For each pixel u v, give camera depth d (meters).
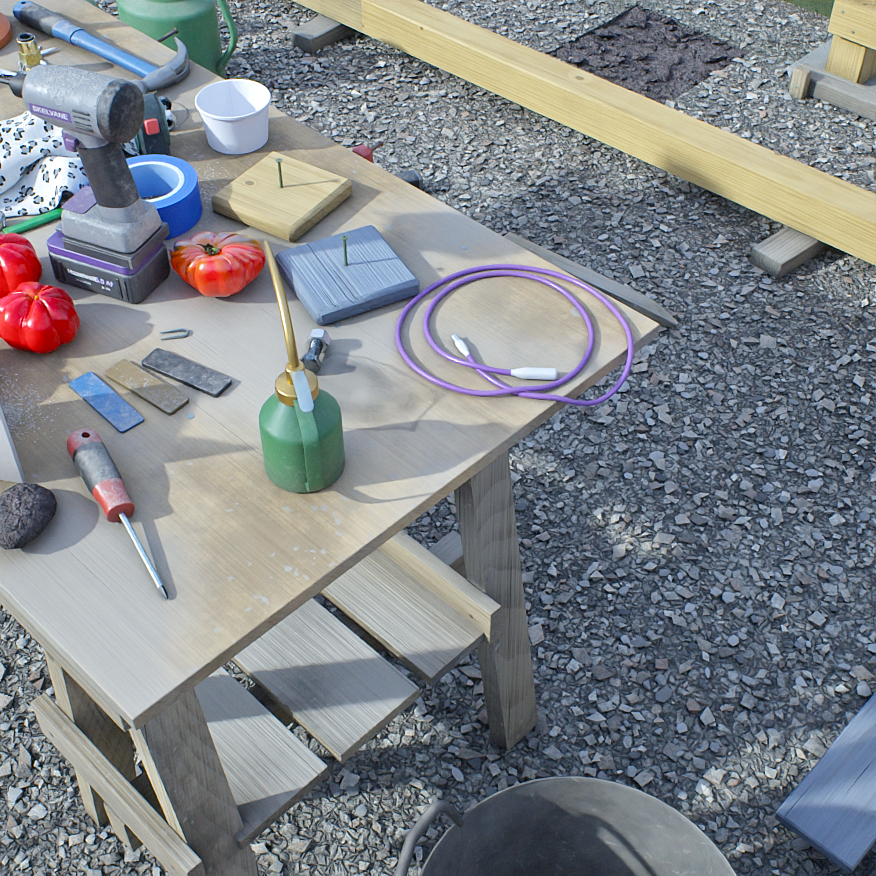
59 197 1.495
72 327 1.318
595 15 3.580
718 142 2.841
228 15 3.116
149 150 1.574
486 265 1.433
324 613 1.718
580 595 2.107
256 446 1.233
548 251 2.726
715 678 1.990
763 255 2.713
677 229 2.853
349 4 3.390
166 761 1.352
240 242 1.391
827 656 2.021
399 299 1.388
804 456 2.341
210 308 1.386
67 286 1.414
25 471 1.209
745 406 2.432
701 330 2.600
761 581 2.130
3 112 1.680
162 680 1.039
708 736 1.916
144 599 1.099
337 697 1.622
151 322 1.369
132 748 1.900
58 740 1.556
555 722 1.931
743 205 2.830
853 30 3.156
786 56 3.421
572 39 3.494
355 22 3.412
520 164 3.044
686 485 2.280
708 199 2.937
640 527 2.206
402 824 1.810
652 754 1.894
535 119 3.191
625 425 2.399
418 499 1.183
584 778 1.540
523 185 2.985
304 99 3.262
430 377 1.296
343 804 1.833
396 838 1.795
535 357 1.328
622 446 2.347
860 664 2.010
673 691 1.972
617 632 2.046
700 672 1.997
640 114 2.928
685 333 2.591
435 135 3.135
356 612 1.719
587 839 1.609
